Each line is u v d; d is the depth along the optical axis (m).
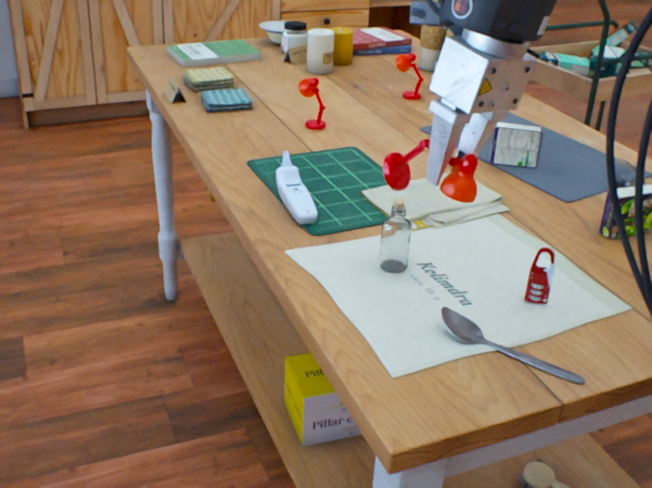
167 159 2.106
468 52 0.687
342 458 1.503
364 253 1.064
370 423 0.763
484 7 0.637
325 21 3.852
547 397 0.805
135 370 2.029
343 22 3.925
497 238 1.121
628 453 1.814
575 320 0.935
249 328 1.884
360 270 1.024
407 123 1.552
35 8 3.316
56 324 2.197
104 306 2.291
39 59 3.427
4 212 2.811
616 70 2.519
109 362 2.053
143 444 1.785
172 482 1.684
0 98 3.976
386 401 0.791
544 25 0.674
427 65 1.896
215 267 2.136
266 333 1.868
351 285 0.989
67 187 3.024
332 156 1.371
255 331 1.873
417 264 1.044
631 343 0.898
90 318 2.232
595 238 1.136
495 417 0.775
